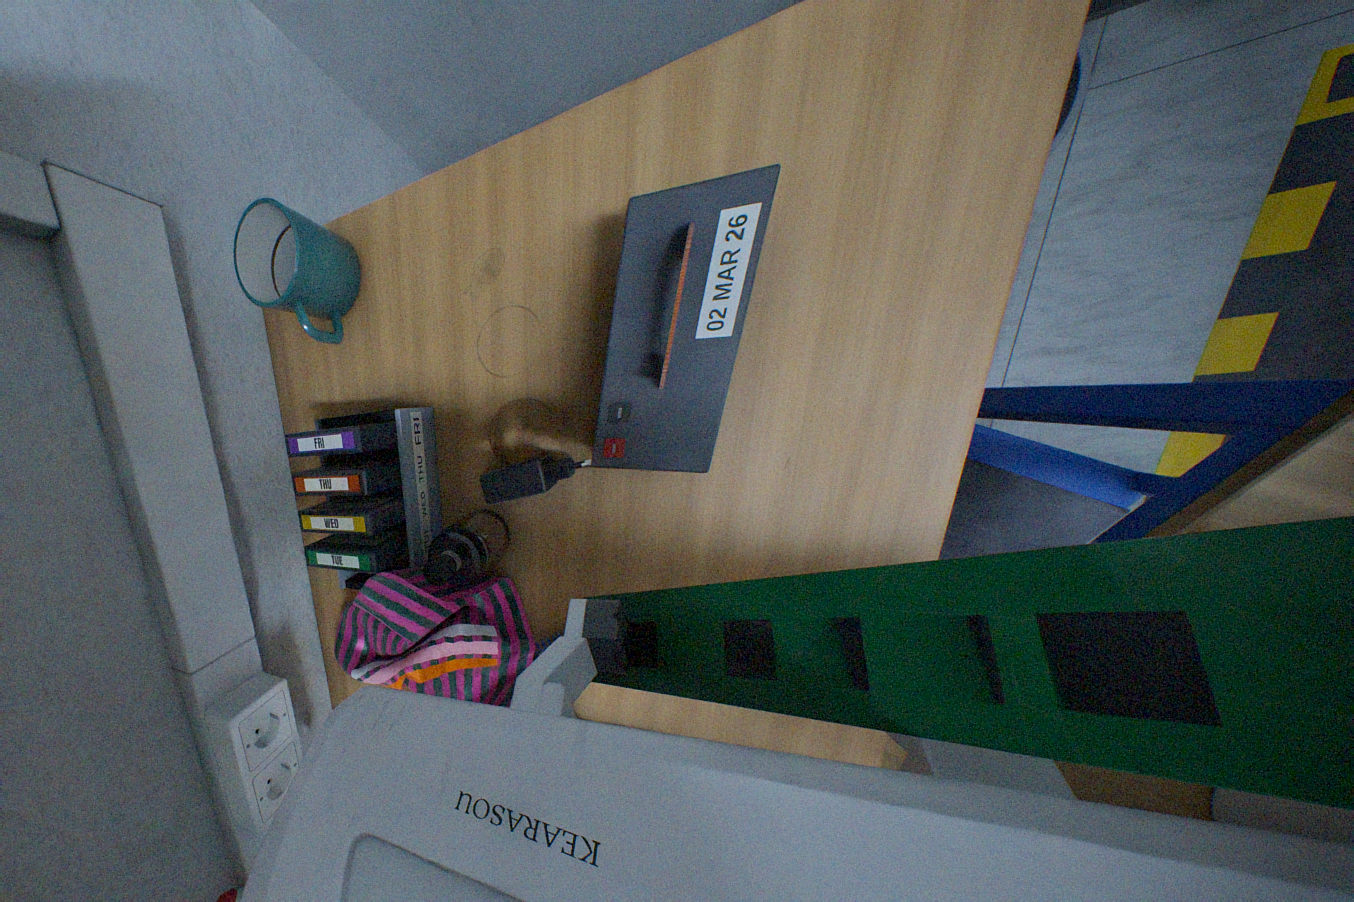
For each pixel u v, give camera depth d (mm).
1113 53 612
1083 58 476
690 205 218
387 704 125
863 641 80
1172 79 596
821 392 277
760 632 98
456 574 362
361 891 93
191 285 428
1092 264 669
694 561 343
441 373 408
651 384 248
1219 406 271
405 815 99
